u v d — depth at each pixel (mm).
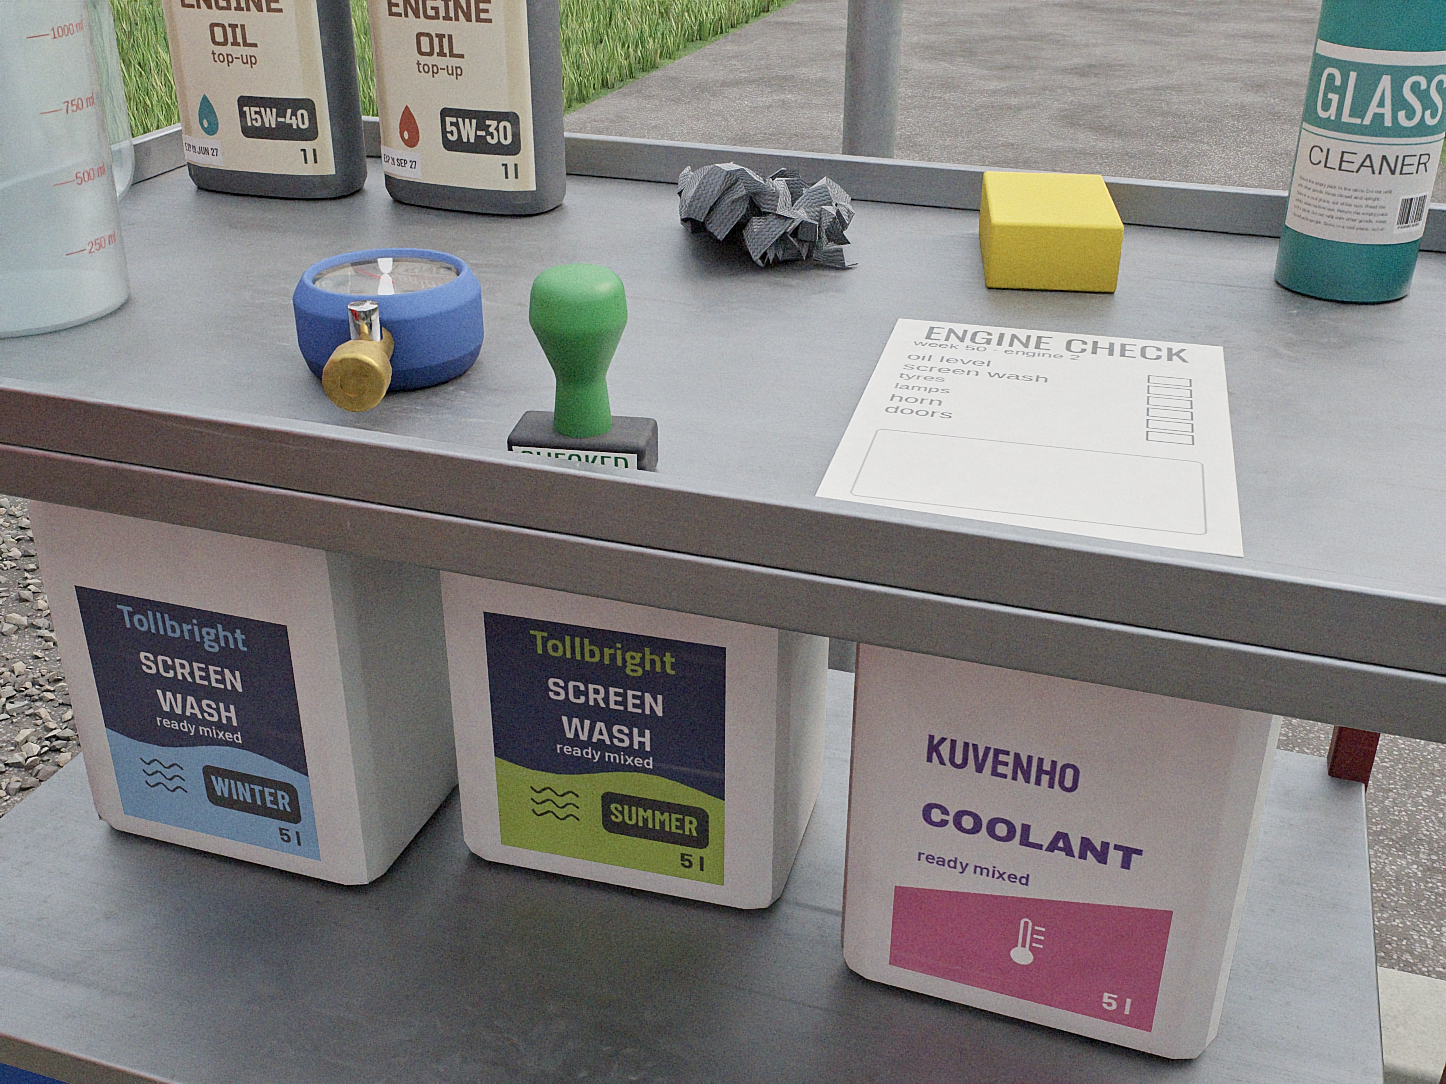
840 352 690
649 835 847
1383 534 532
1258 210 853
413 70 865
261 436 552
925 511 538
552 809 858
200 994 802
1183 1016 742
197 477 571
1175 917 719
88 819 932
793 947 835
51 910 859
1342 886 882
